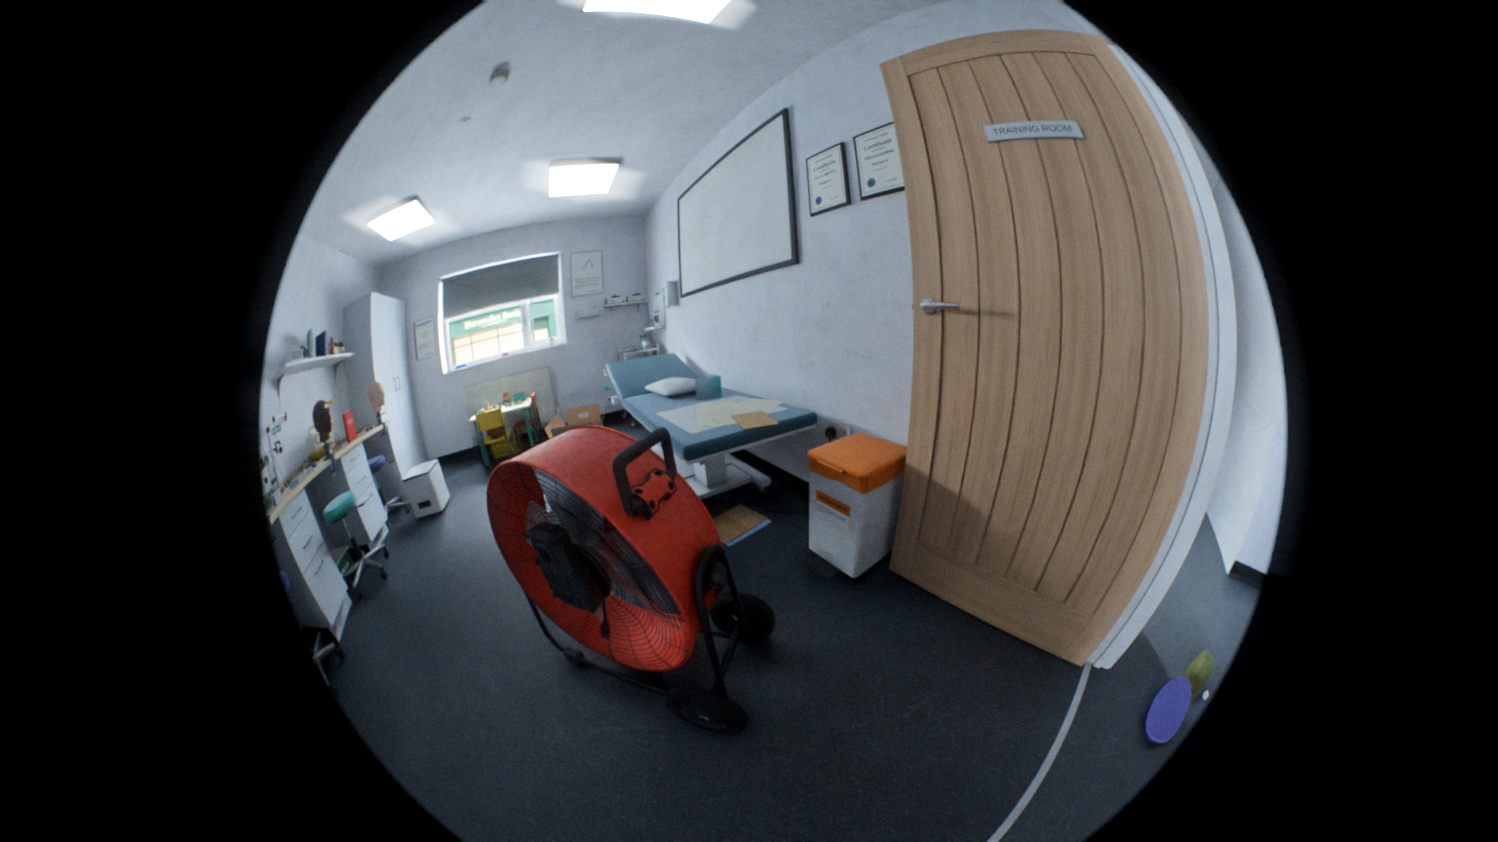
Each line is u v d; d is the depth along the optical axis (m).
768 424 1.306
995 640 0.756
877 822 0.298
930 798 0.326
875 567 1.199
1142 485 0.404
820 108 1.006
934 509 0.986
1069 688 0.451
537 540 0.544
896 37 0.530
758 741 0.574
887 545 1.203
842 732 0.584
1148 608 0.344
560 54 0.462
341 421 0.823
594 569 0.627
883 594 1.078
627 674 0.723
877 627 0.933
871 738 0.551
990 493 0.807
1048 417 0.627
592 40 0.462
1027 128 0.376
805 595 1.117
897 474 1.095
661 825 0.291
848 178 1.065
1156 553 0.342
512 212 1.964
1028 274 0.577
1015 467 0.730
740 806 0.379
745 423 1.332
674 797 0.385
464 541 1.249
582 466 0.546
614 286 3.255
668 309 2.998
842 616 1.002
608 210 2.763
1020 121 0.382
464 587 0.926
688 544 0.615
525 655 0.718
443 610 0.745
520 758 0.338
